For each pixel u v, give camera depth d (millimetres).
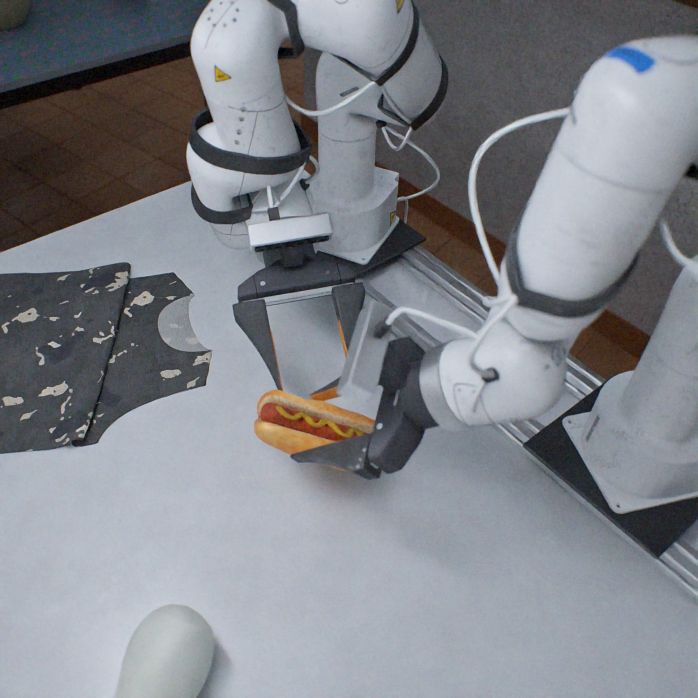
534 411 524
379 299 946
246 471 783
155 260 1043
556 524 743
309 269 779
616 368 1983
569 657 646
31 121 2916
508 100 1959
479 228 542
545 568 708
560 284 445
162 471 781
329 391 714
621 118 376
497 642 655
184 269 1030
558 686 628
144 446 805
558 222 428
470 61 2003
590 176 402
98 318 932
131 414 837
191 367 890
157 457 794
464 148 2185
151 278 1011
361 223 963
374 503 757
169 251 1059
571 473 746
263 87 649
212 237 1086
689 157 392
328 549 718
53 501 752
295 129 770
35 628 656
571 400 866
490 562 711
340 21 621
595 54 1684
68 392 851
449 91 2123
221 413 841
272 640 652
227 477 777
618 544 728
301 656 643
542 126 1908
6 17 1666
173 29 1723
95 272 1003
